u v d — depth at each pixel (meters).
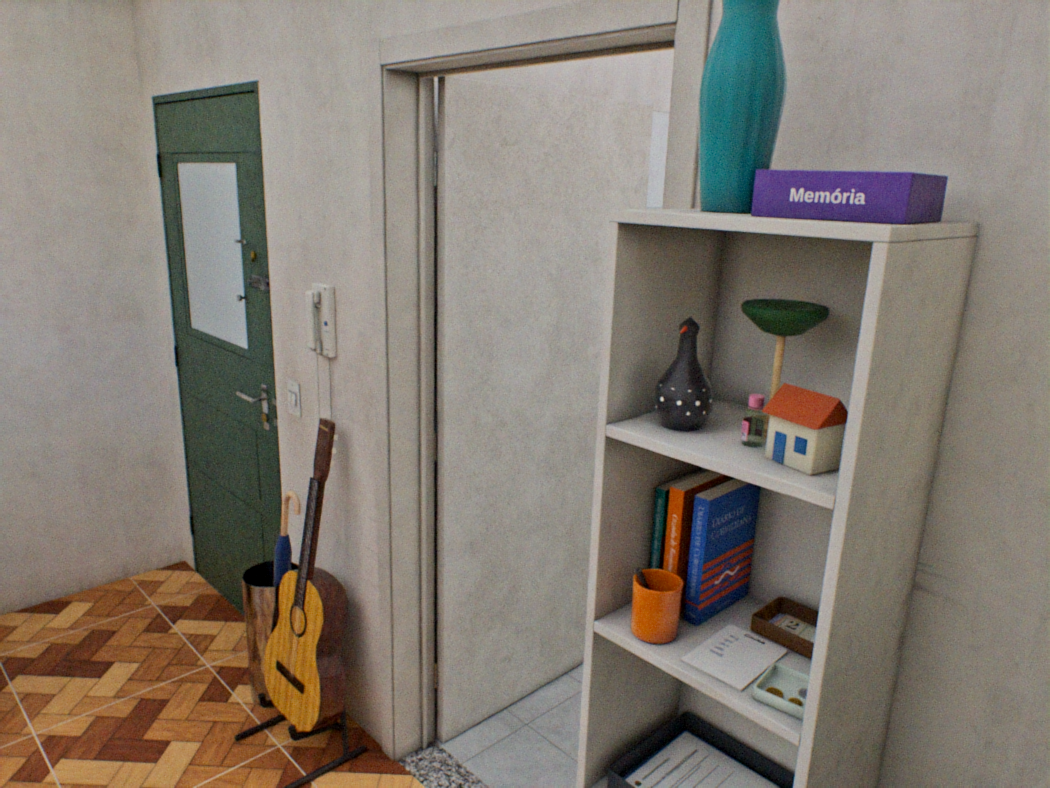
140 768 2.479
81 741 2.587
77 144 3.119
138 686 2.871
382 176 2.054
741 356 1.359
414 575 2.423
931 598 1.196
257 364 2.831
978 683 1.166
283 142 2.428
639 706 1.488
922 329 0.999
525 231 2.376
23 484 3.248
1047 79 0.984
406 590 2.413
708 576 1.307
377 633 2.501
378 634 2.497
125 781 2.424
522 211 2.350
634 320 1.223
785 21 1.216
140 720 2.694
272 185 2.526
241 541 3.215
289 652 2.521
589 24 1.478
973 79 1.043
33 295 3.127
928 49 1.077
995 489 1.105
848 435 0.942
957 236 1.014
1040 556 1.078
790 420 1.041
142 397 3.502
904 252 0.907
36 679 2.892
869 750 1.233
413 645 2.484
